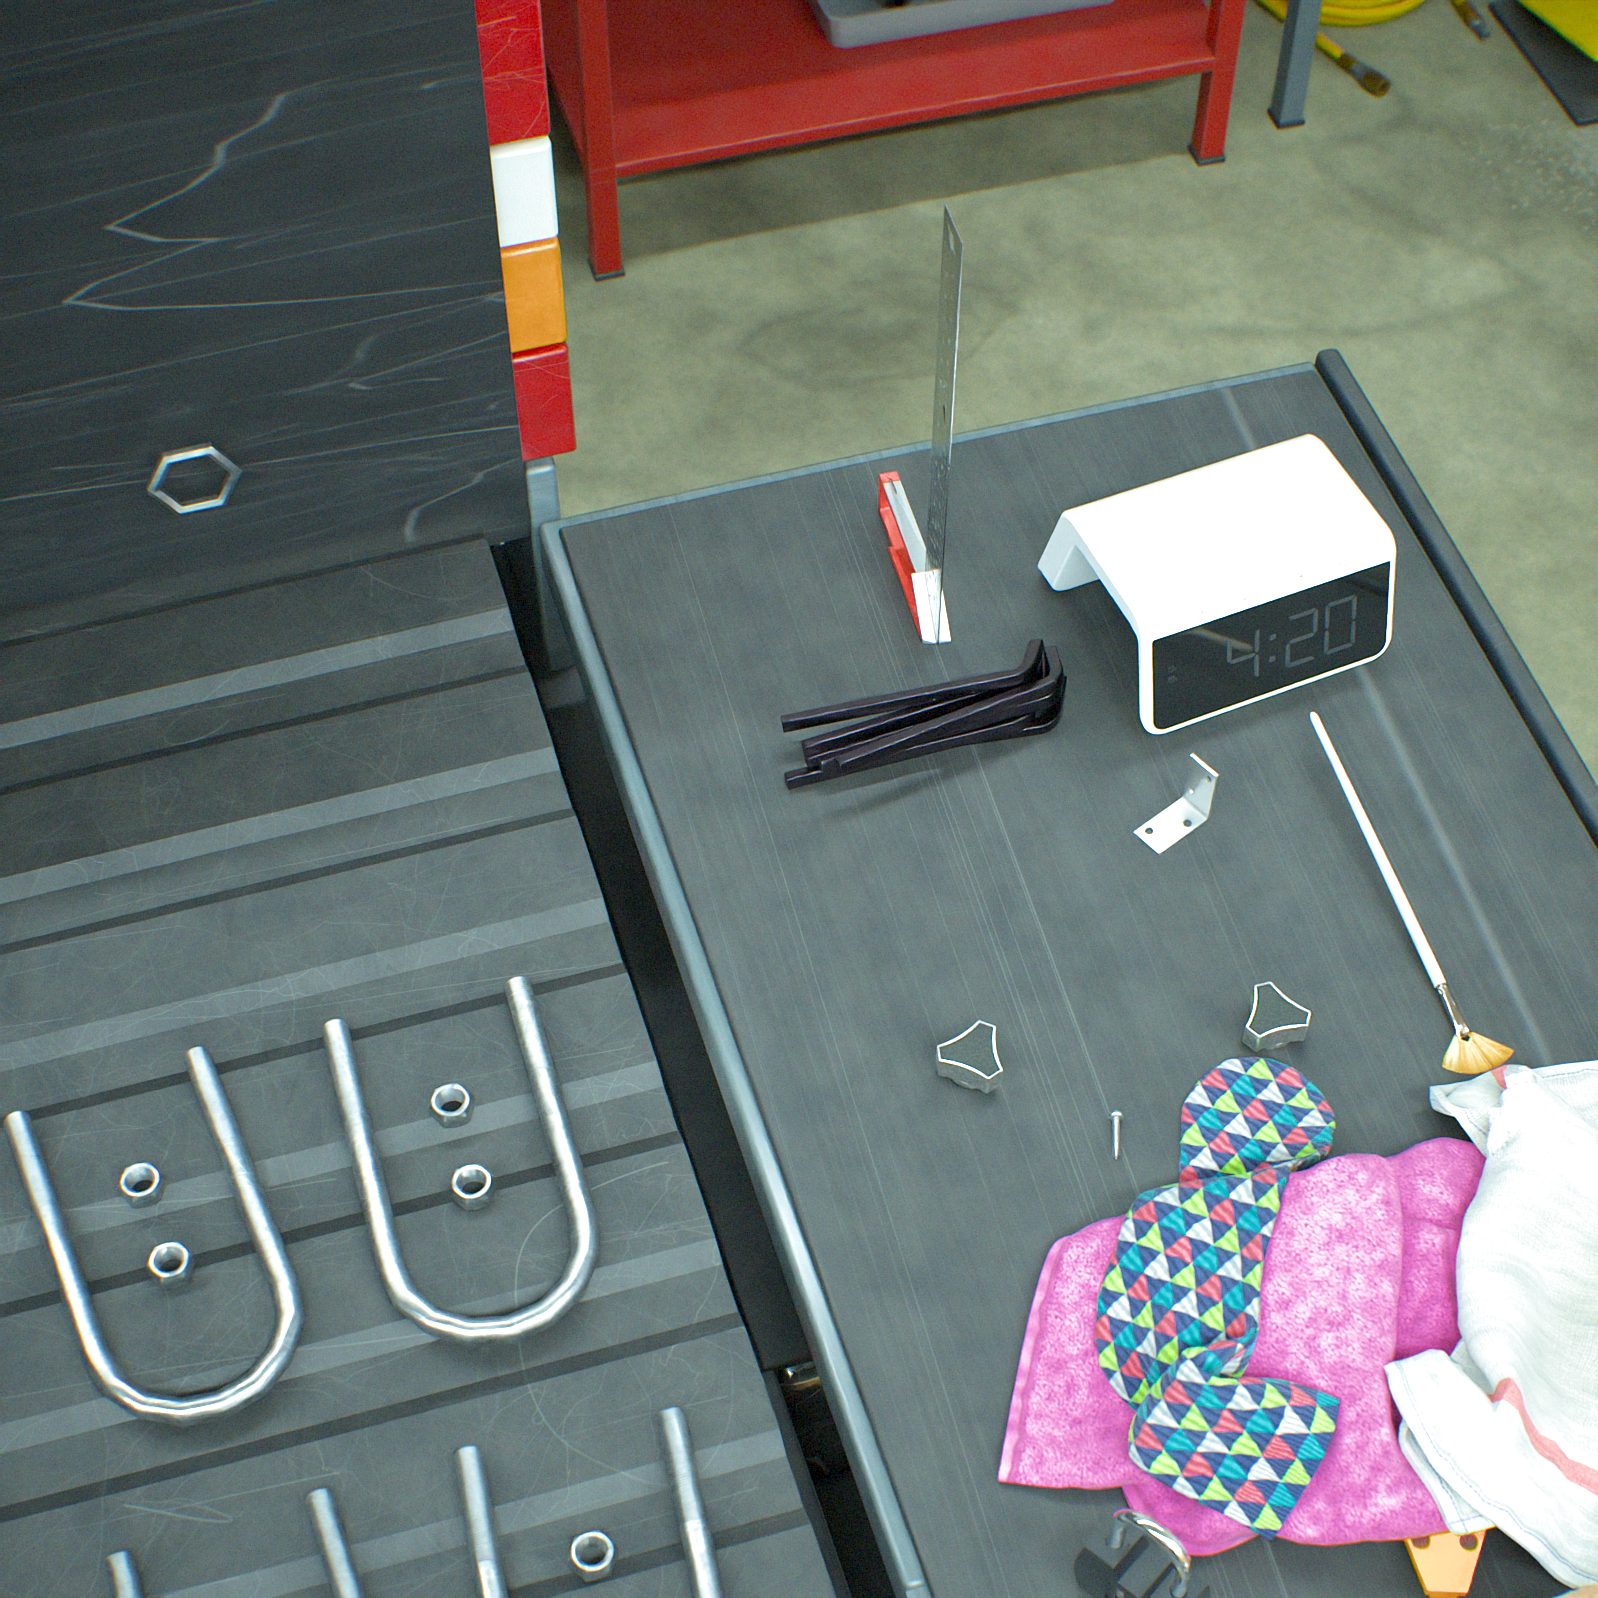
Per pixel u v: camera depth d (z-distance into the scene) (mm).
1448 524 2917
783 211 3171
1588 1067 1458
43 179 1366
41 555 1573
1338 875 1531
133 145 1367
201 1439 1327
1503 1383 1288
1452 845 1545
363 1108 1416
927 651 1615
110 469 1538
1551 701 2781
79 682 1586
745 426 2969
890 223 3163
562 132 3244
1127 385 3021
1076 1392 1343
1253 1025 1450
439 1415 1331
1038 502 1686
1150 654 1536
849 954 1492
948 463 1492
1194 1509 1302
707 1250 1390
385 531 1649
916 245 3143
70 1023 1453
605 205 3010
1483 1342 1308
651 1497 1318
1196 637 1544
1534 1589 1294
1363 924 1512
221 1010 1466
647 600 1632
